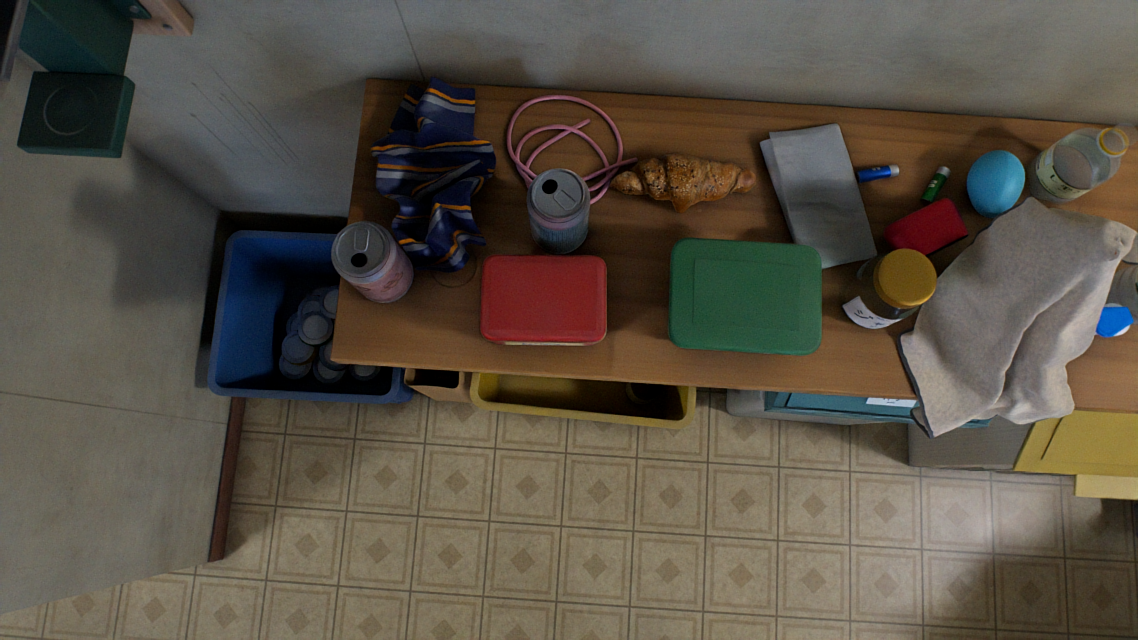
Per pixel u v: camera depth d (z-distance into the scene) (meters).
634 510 1.642
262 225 1.608
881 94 0.907
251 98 1.027
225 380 1.478
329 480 1.656
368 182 0.922
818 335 0.793
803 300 0.800
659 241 0.906
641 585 1.612
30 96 0.778
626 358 0.879
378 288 0.816
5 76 0.626
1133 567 1.614
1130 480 1.257
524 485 1.653
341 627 1.597
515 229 0.909
